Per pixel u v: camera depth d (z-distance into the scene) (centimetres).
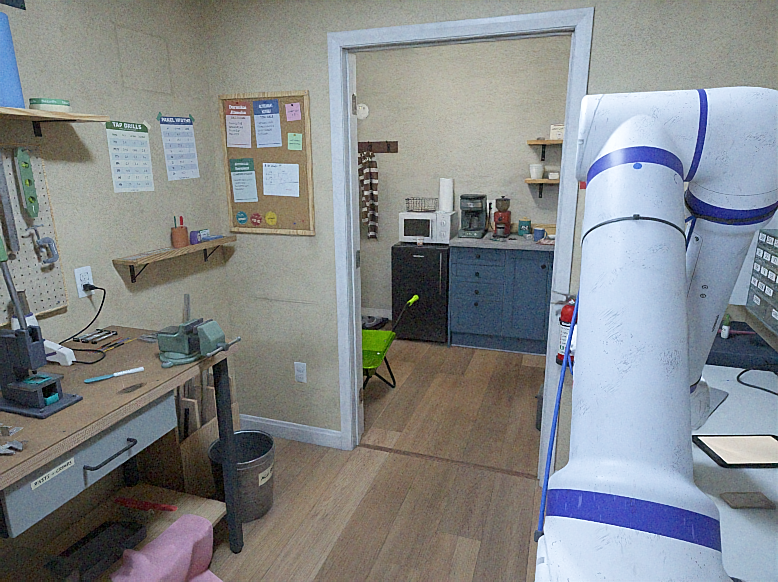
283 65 239.9
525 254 388.8
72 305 193.5
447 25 210.9
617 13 192.2
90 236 198.5
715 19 183.3
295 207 254.7
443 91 434.7
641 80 194.9
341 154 240.2
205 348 165.4
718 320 85.4
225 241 256.1
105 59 199.2
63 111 167.2
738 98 63.9
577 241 216.2
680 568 43.6
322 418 282.2
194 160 249.7
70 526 200.5
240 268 275.8
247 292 278.1
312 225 253.3
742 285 158.4
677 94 67.1
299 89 240.2
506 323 406.8
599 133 68.4
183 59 238.2
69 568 176.0
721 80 186.9
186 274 250.5
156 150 226.7
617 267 58.8
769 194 67.6
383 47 227.7
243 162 258.1
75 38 187.0
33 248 175.3
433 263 415.7
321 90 236.8
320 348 271.5
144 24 215.7
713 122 64.1
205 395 242.9
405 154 458.5
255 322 281.3
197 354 172.8
